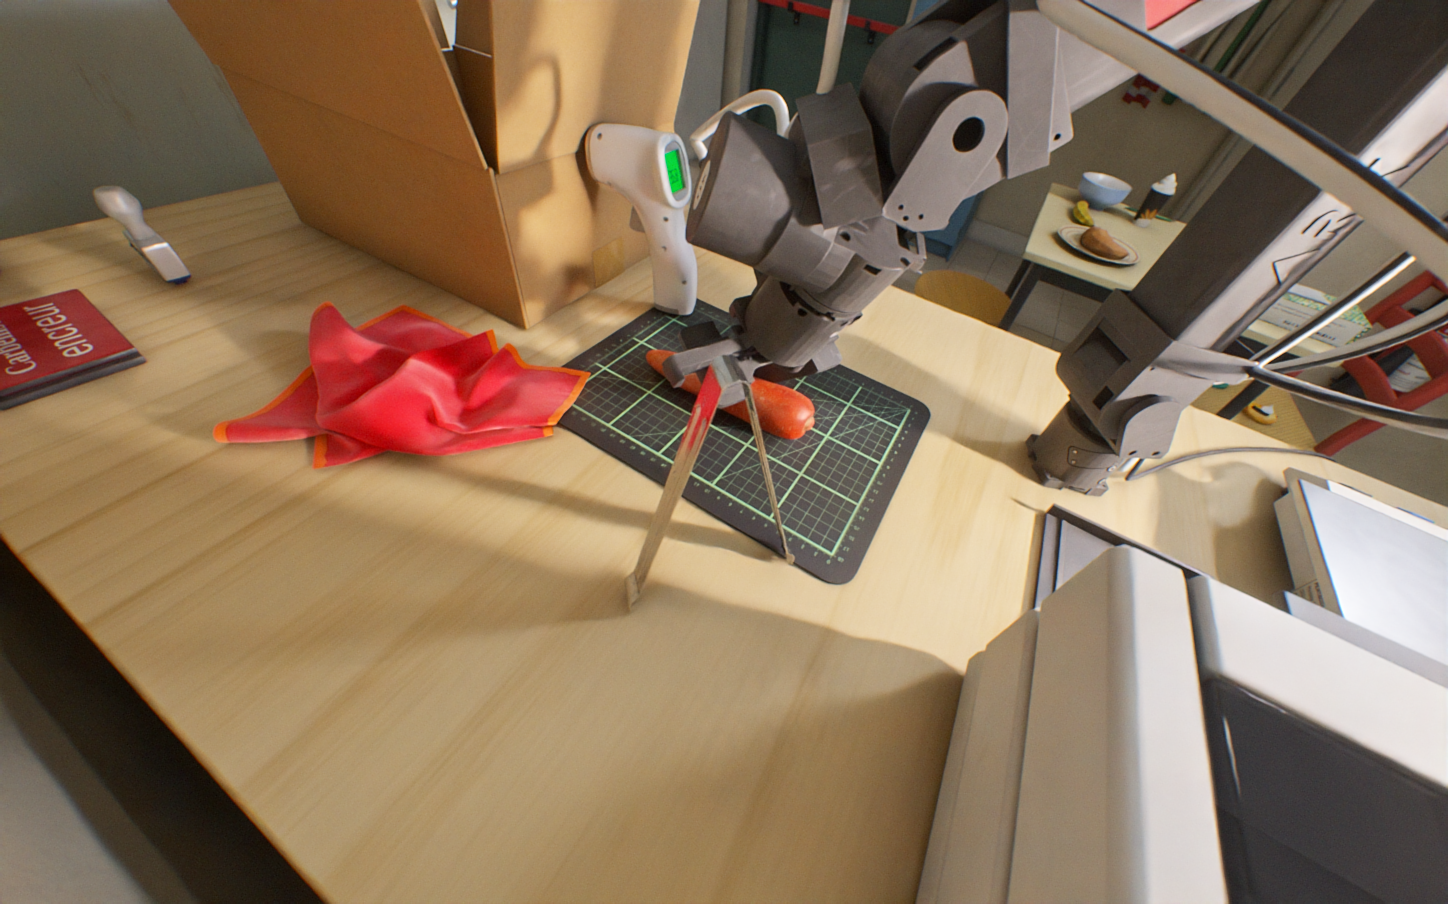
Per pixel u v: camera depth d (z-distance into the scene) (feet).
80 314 1.238
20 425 1.056
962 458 1.404
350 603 0.903
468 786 0.747
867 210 0.710
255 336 1.338
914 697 0.931
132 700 1.229
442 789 0.741
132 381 1.177
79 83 1.822
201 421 1.127
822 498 1.219
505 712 0.820
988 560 1.172
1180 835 0.420
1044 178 8.842
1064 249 3.876
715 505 1.159
